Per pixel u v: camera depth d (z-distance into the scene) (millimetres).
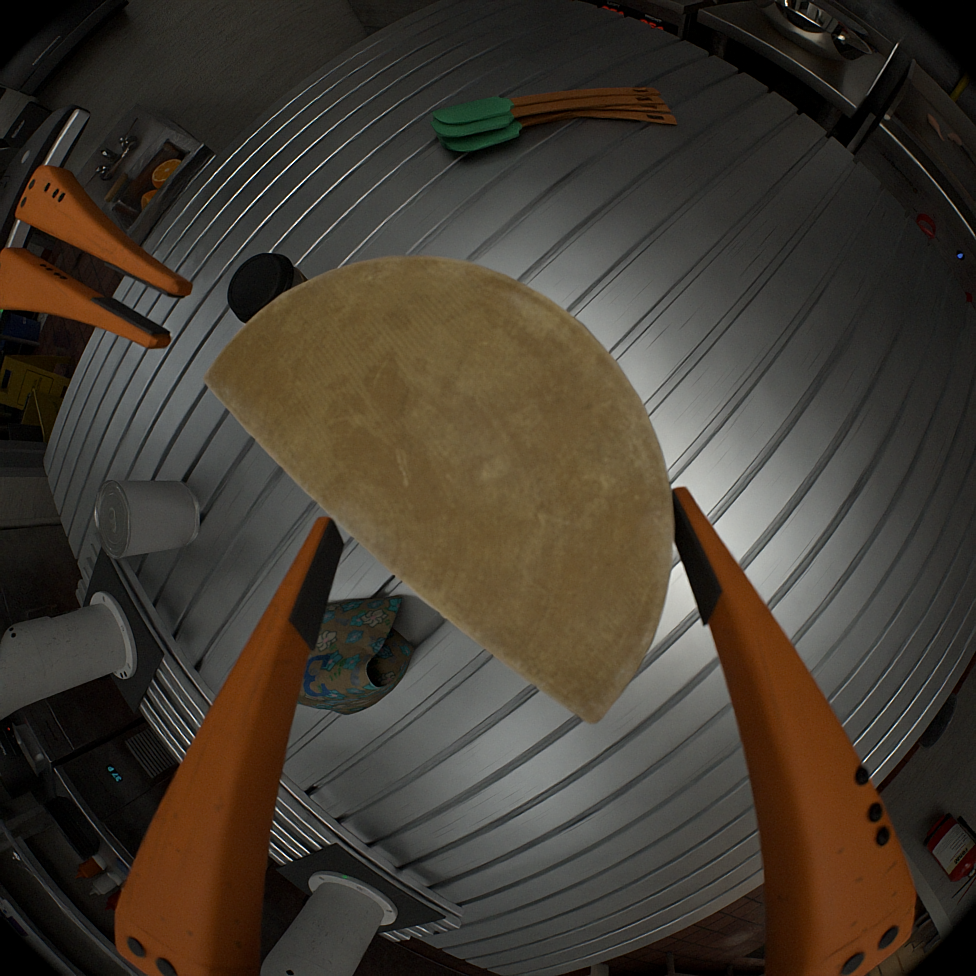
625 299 347
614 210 345
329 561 98
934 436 283
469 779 379
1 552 861
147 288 451
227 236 429
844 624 312
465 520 88
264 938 643
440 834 387
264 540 410
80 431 483
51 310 73
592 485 85
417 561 89
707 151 322
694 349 338
